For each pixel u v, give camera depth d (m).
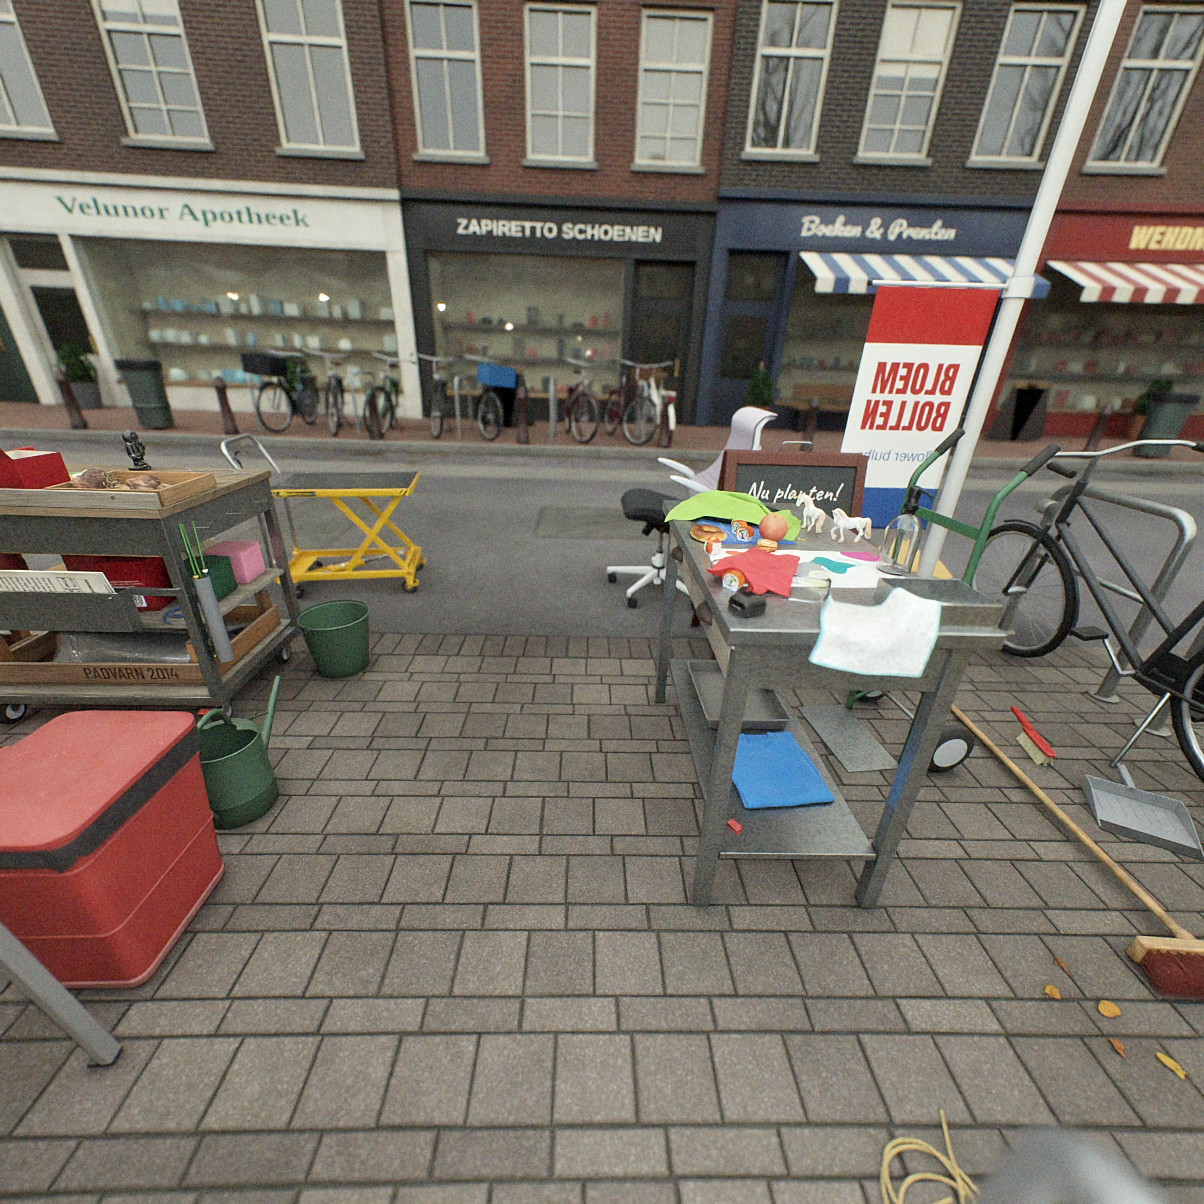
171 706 2.111
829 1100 1.055
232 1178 0.936
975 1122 1.039
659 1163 0.967
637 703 2.222
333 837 1.574
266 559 3.565
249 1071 1.069
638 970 1.260
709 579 1.246
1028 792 1.831
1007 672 2.544
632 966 1.268
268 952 1.274
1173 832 1.692
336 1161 0.957
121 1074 1.063
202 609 1.782
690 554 1.406
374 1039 1.122
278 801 1.691
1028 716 2.229
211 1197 0.916
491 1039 1.127
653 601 3.149
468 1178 0.945
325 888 1.426
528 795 1.744
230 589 2.061
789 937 1.345
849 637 1.020
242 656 2.130
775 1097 1.056
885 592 1.117
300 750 1.903
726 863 1.532
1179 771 1.958
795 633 1.025
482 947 1.298
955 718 2.199
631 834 1.618
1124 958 1.331
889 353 2.319
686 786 1.799
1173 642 1.892
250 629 2.179
